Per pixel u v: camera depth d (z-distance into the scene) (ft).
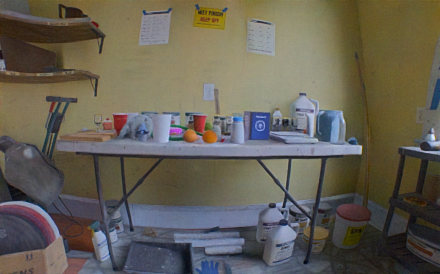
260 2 4.554
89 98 4.221
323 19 4.854
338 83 5.129
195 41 4.465
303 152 2.887
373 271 2.884
